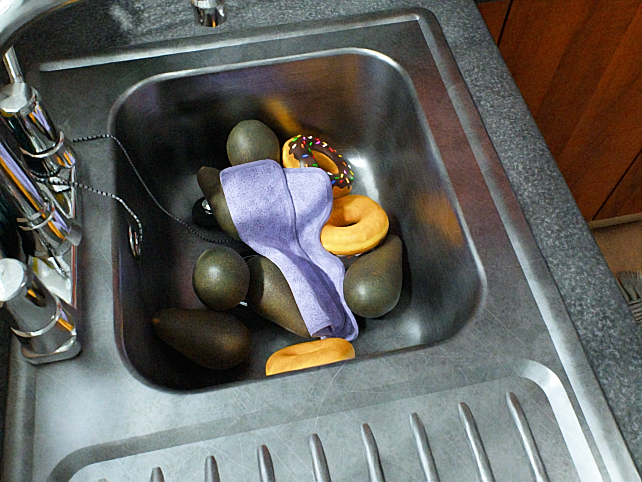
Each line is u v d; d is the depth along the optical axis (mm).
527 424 491
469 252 571
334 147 823
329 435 489
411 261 734
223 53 700
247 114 750
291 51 702
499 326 528
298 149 739
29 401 491
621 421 489
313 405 494
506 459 480
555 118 1098
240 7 744
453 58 692
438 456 481
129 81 676
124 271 571
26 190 479
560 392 500
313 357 590
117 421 485
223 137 772
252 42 709
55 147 567
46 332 476
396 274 692
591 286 550
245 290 647
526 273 554
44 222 511
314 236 709
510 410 499
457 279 609
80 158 602
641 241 1636
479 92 673
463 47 709
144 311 610
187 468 476
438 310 676
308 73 718
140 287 614
